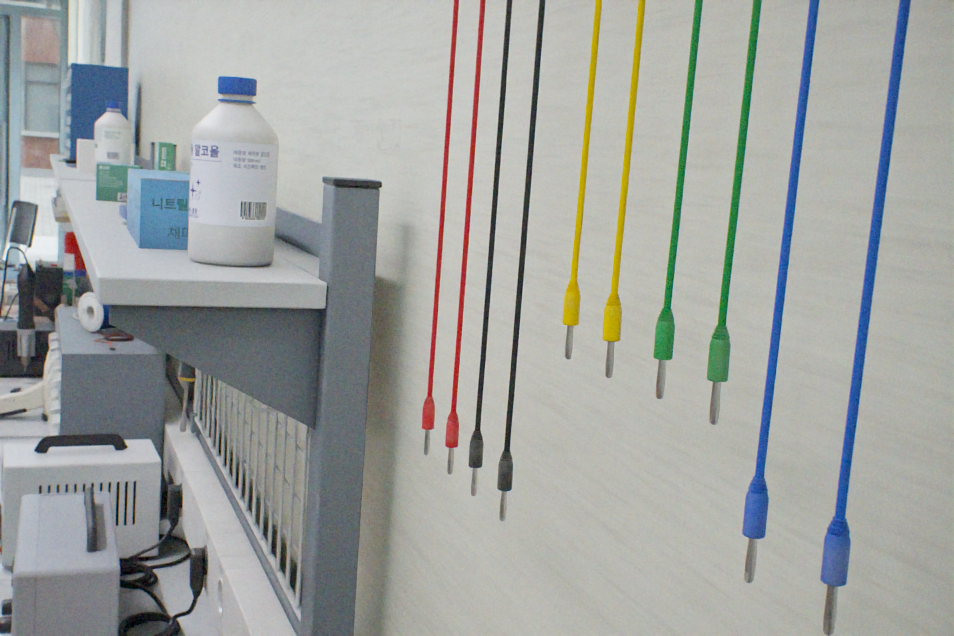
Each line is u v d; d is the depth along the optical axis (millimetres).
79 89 3424
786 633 482
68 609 1330
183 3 2524
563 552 685
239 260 1013
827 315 459
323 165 1275
